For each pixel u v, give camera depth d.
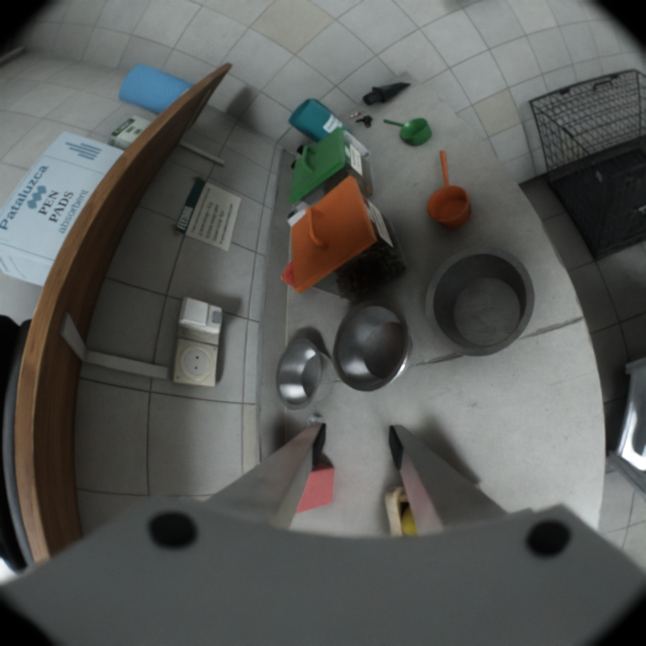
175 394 0.420
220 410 0.474
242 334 0.566
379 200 0.502
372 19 0.383
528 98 0.518
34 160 0.232
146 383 0.386
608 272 0.605
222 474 0.427
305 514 0.432
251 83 0.622
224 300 0.556
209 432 0.442
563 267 0.221
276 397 0.556
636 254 0.479
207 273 0.542
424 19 0.347
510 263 0.239
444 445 0.294
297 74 0.605
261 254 0.674
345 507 0.373
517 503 0.193
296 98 0.704
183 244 0.513
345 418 0.433
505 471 0.222
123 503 0.274
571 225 0.757
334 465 0.420
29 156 0.218
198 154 0.593
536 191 0.905
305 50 0.512
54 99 0.228
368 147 0.579
